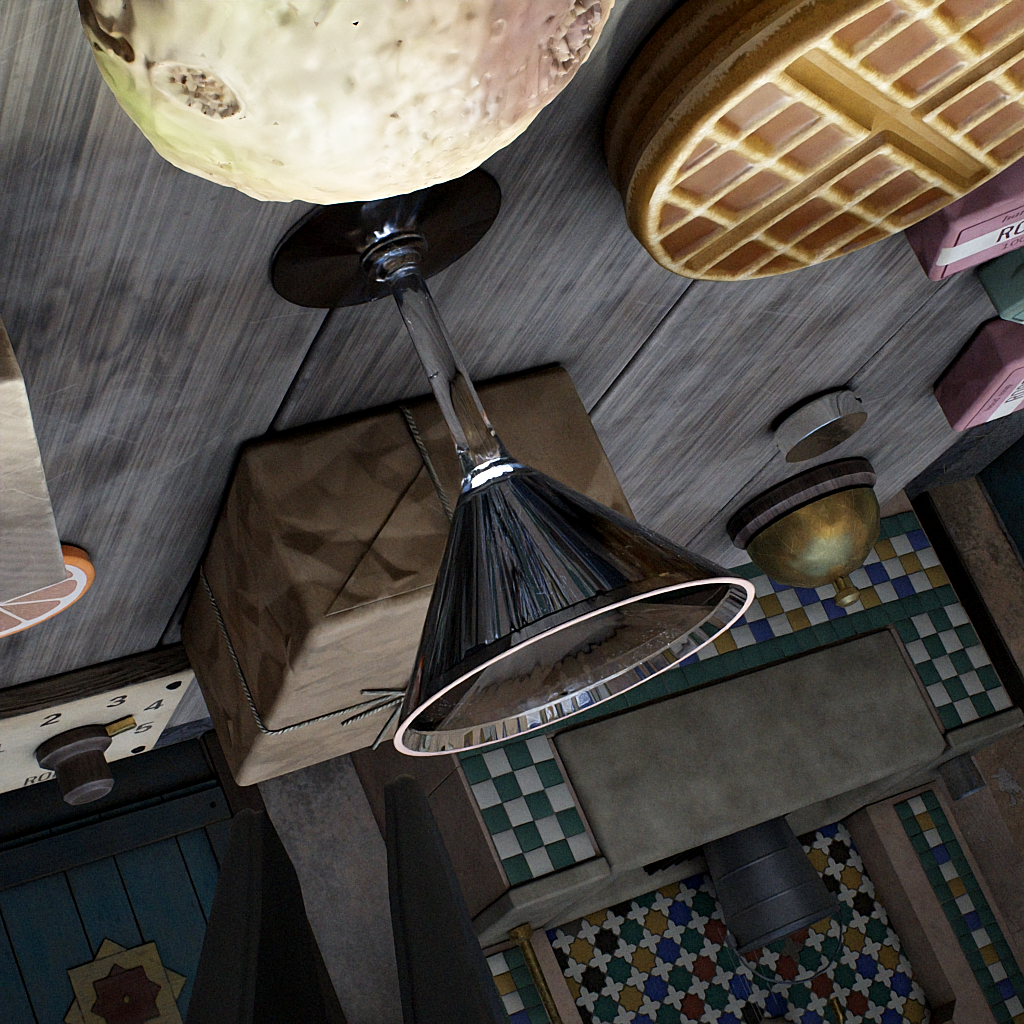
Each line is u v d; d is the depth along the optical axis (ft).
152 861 12.671
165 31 1.104
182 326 2.052
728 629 13.283
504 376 2.541
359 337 2.254
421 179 1.243
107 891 12.478
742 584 1.845
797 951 14.128
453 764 12.131
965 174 2.224
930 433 3.645
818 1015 13.959
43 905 12.293
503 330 2.404
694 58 1.821
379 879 13.249
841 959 14.222
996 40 1.916
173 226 1.860
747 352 2.832
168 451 2.325
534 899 11.845
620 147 1.975
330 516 2.367
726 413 3.048
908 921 14.327
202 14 1.092
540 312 2.399
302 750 2.768
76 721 2.951
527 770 12.247
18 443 1.605
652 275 2.436
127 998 12.178
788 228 2.139
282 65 1.118
